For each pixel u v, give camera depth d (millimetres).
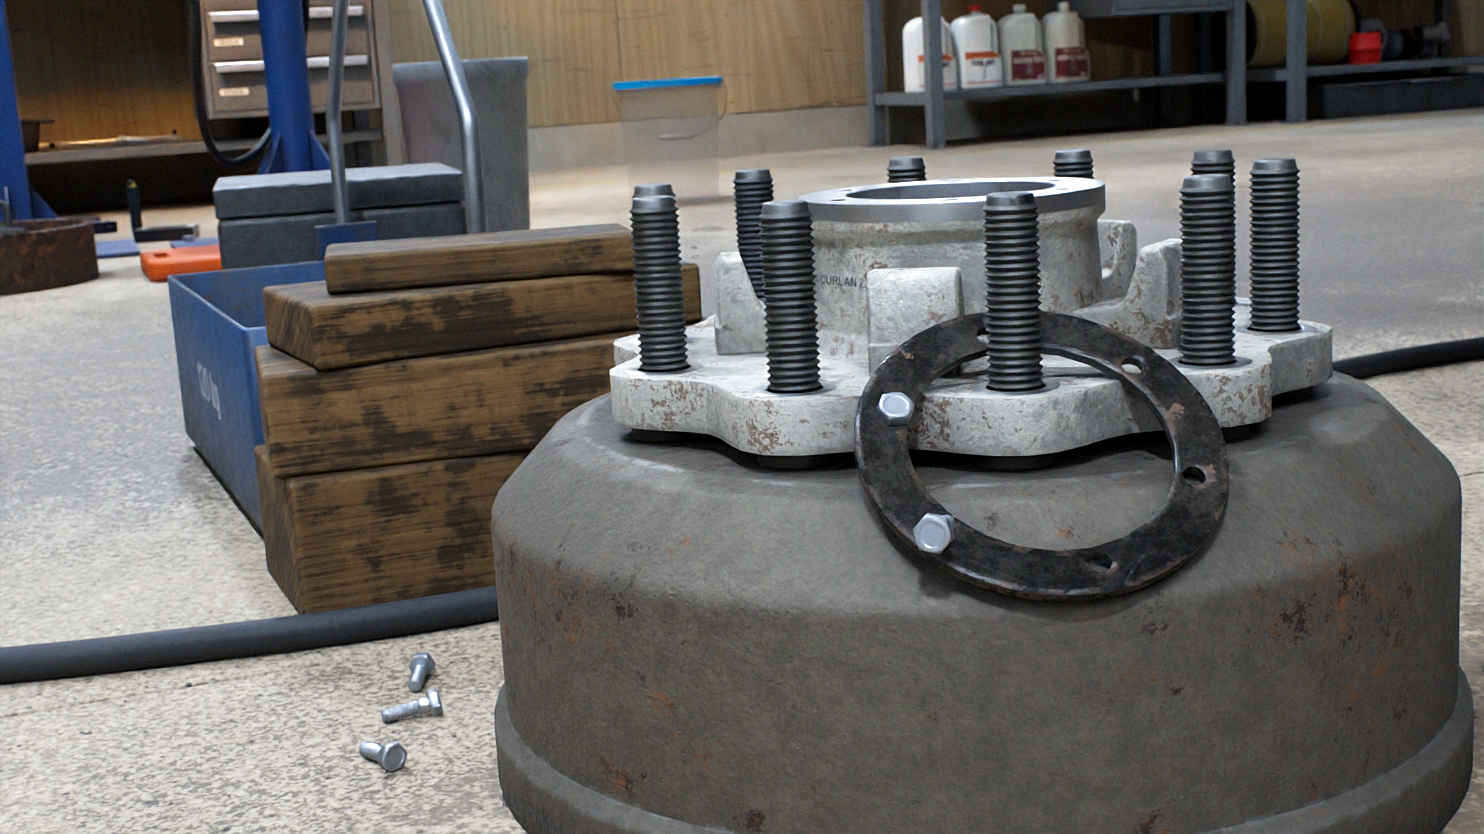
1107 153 5381
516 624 775
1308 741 673
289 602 1157
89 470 1610
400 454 1117
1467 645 949
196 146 5285
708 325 914
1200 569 648
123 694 997
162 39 5780
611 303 1168
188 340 1563
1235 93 6570
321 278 1716
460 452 1128
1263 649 656
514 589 770
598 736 722
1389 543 688
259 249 1782
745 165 5877
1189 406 688
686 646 678
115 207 5599
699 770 687
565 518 743
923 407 696
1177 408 687
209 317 1406
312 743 905
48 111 5695
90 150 5185
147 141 5474
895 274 732
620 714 709
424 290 1125
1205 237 709
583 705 727
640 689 698
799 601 653
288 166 3766
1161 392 692
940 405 691
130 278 3331
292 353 1143
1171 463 688
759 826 678
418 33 6063
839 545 661
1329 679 674
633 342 869
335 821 807
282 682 1001
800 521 672
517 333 1142
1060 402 679
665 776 698
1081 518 655
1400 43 7177
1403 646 702
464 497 1134
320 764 876
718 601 667
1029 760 646
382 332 1102
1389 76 7349
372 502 1111
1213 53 7068
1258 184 784
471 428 1128
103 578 1242
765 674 663
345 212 1727
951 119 6817
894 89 6713
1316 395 800
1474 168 4037
